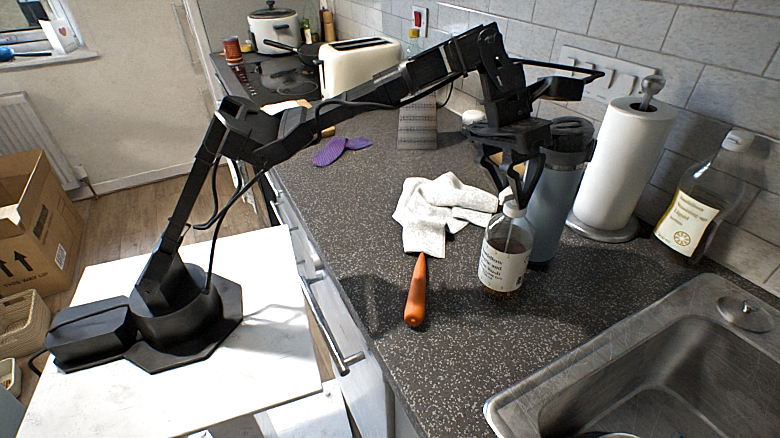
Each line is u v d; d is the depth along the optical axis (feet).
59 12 7.009
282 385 1.926
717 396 1.958
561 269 2.180
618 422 2.038
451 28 3.678
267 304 2.344
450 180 2.743
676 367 2.086
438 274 2.176
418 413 1.562
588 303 1.983
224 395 1.894
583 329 1.858
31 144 7.111
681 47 2.045
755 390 1.800
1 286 5.695
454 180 2.792
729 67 1.890
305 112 1.609
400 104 1.530
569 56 2.618
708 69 1.968
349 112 1.525
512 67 1.437
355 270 2.220
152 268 1.846
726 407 1.932
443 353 1.776
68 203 7.211
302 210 2.704
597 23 2.408
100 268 2.638
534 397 1.593
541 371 1.678
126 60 7.350
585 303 1.983
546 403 1.578
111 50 7.164
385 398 2.373
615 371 1.815
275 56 5.967
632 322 1.867
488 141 1.638
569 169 1.777
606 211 2.303
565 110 2.809
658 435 1.981
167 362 2.015
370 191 2.872
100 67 7.225
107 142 7.946
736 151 1.797
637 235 2.393
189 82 8.045
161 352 2.064
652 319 1.884
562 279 2.119
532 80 2.997
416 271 2.105
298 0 6.399
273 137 1.587
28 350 5.198
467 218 2.527
